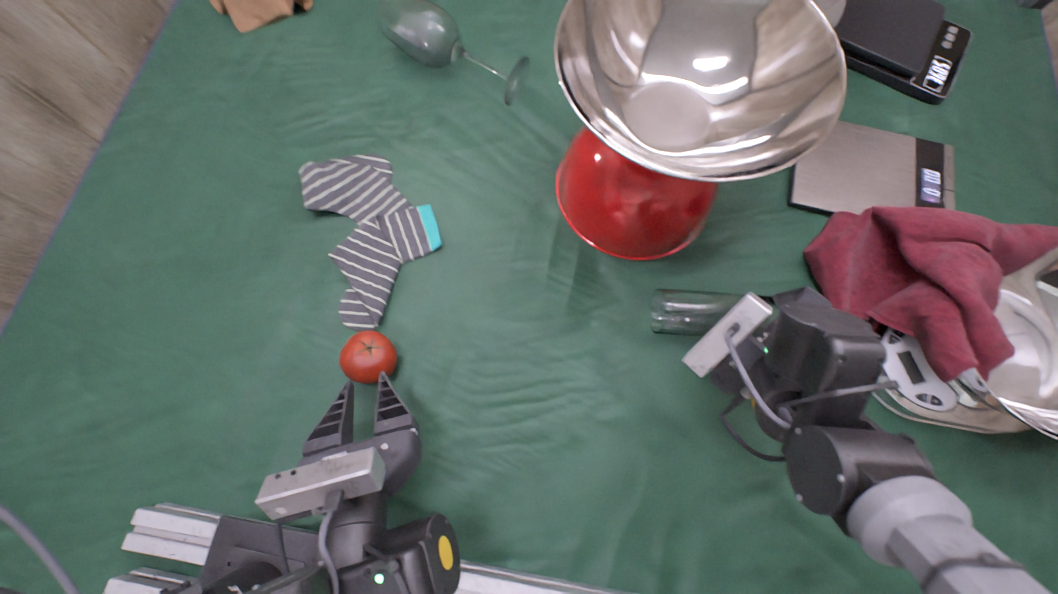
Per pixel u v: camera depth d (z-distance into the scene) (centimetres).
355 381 48.9
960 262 44.7
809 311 32.2
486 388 52.4
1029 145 63.2
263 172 60.4
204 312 54.7
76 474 49.2
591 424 51.4
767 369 36.1
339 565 31.7
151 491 48.7
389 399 43.7
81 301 54.9
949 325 43.8
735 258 57.6
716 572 47.1
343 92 64.4
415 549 29.2
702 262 57.4
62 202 58.1
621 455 50.4
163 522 44.2
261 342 53.7
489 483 49.4
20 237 54.1
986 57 67.7
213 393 51.9
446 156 61.5
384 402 43.9
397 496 48.9
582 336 54.4
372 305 53.5
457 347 53.8
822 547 47.9
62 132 56.7
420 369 53.0
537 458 50.2
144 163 60.6
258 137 62.0
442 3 69.5
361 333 49.7
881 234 52.7
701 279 56.7
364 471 31.6
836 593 46.7
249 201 59.1
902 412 51.2
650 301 55.8
